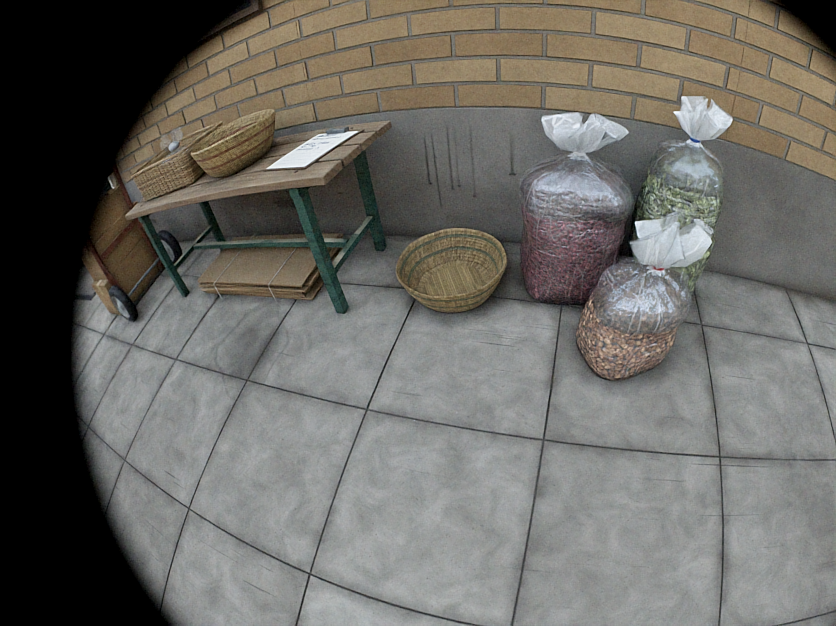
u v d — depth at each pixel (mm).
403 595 592
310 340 982
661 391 872
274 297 1070
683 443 784
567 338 977
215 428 795
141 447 729
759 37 556
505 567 634
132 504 613
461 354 948
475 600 592
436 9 676
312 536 653
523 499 721
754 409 828
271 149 869
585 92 815
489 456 781
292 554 622
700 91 733
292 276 1051
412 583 609
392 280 1126
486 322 1013
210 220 1190
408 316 1031
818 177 787
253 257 1136
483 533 677
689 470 743
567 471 757
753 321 1017
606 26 660
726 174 891
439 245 1121
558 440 802
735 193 927
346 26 708
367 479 742
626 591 593
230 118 924
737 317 1026
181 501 654
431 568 630
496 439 806
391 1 652
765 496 685
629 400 859
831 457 719
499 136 955
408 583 608
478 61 788
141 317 1084
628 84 772
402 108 915
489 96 866
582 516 695
